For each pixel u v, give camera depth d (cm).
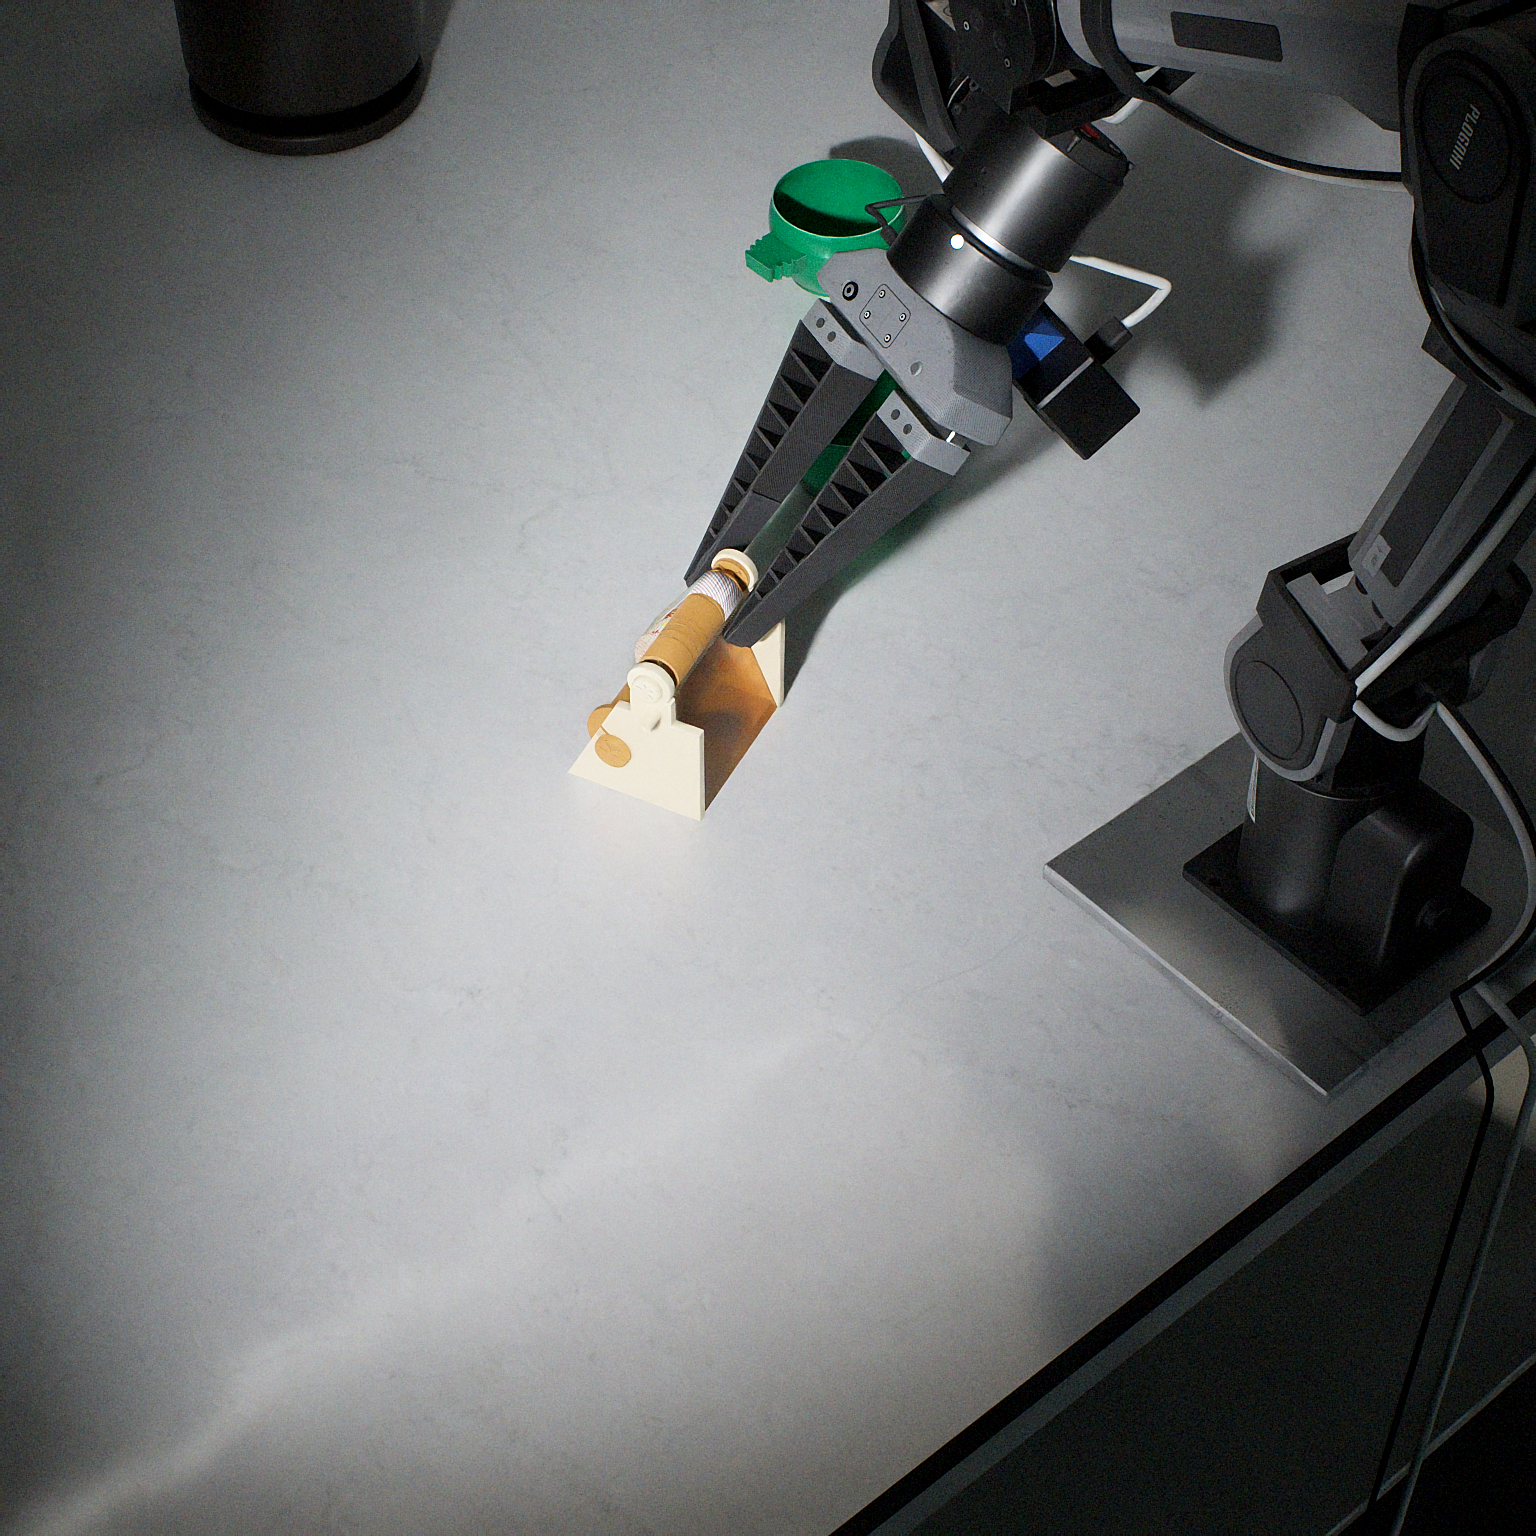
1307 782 118.6
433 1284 113.7
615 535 141.8
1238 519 142.8
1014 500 143.6
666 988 123.4
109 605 138.4
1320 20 100.0
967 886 127.3
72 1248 114.7
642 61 168.1
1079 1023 122.3
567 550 141.1
